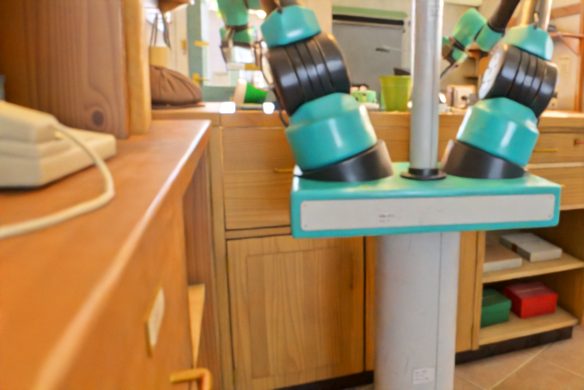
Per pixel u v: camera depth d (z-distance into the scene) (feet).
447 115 4.835
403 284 2.869
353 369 4.909
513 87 2.968
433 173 2.854
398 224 2.571
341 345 4.808
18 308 0.561
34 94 2.159
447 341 3.038
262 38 2.748
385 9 26.288
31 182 1.165
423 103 2.772
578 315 6.194
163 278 1.394
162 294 1.329
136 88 2.555
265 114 4.130
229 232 4.192
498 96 3.018
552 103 11.781
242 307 4.341
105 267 0.708
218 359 4.336
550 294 6.267
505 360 5.760
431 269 2.861
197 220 3.850
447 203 2.627
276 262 4.387
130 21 2.487
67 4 2.152
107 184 1.205
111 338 0.642
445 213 2.634
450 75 28.546
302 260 4.484
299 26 2.661
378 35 25.906
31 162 1.159
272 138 4.201
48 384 0.428
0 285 0.621
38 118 1.219
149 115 3.082
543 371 5.540
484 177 2.919
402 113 4.640
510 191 2.723
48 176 1.209
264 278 4.366
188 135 2.626
